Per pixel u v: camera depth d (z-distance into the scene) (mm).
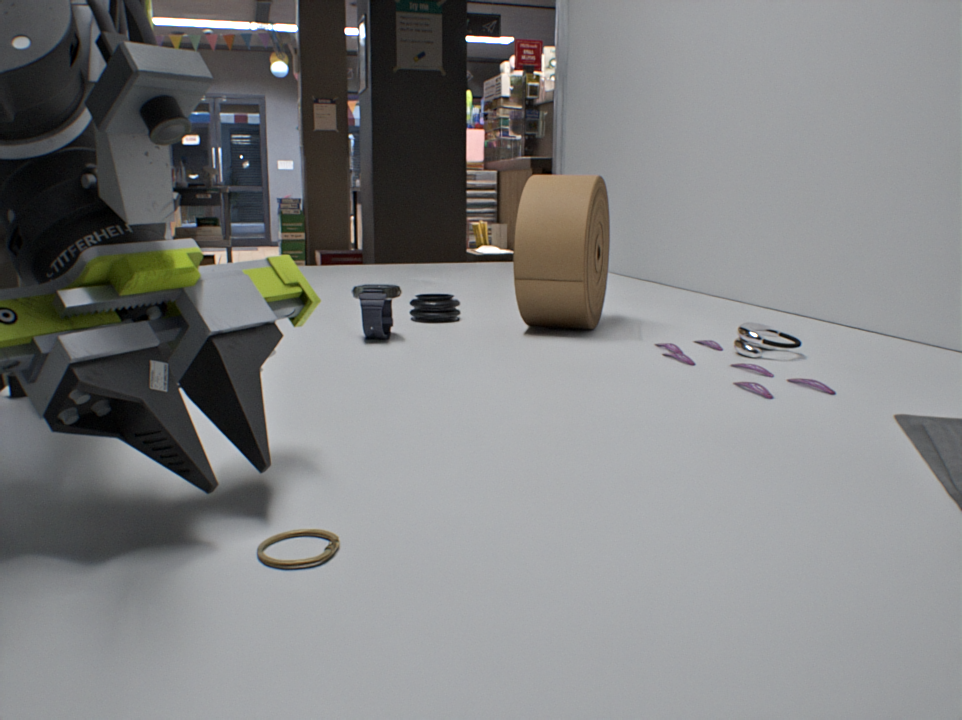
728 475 402
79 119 331
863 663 240
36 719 212
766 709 218
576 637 254
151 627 258
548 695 225
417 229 3805
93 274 320
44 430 470
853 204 844
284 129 12321
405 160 3725
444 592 283
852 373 634
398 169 3724
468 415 508
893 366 661
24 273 340
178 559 306
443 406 529
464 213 3852
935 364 670
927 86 742
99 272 321
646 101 1270
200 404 357
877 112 804
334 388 576
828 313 891
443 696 224
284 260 417
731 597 280
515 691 226
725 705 220
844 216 858
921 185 756
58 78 305
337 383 591
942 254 737
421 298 871
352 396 554
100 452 431
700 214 1135
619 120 1366
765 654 245
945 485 384
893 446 449
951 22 712
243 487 382
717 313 951
